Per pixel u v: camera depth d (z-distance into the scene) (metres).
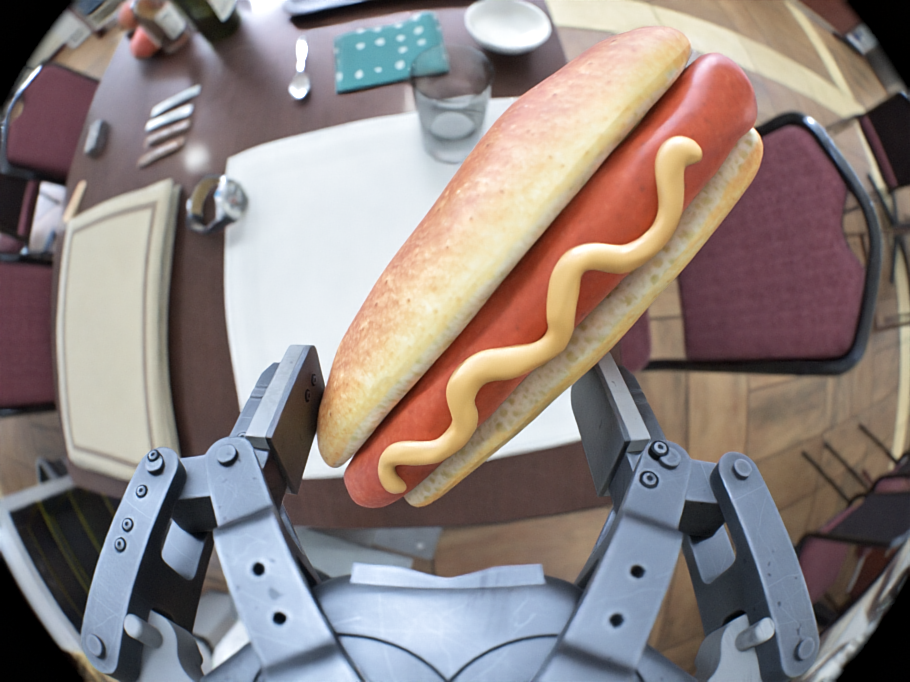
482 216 0.074
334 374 0.102
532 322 0.079
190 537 0.068
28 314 0.477
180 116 0.430
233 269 0.425
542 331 0.079
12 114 1.142
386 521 0.421
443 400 0.088
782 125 0.368
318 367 0.110
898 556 0.444
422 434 0.090
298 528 0.508
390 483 0.093
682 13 1.228
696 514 0.069
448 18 0.436
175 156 0.429
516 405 0.094
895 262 1.185
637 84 0.058
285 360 0.098
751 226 0.470
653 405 1.188
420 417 0.090
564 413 0.425
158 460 0.063
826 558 0.713
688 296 0.639
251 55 0.433
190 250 0.426
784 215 0.402
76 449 0.390
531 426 0.424
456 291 0.077
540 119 0.069
